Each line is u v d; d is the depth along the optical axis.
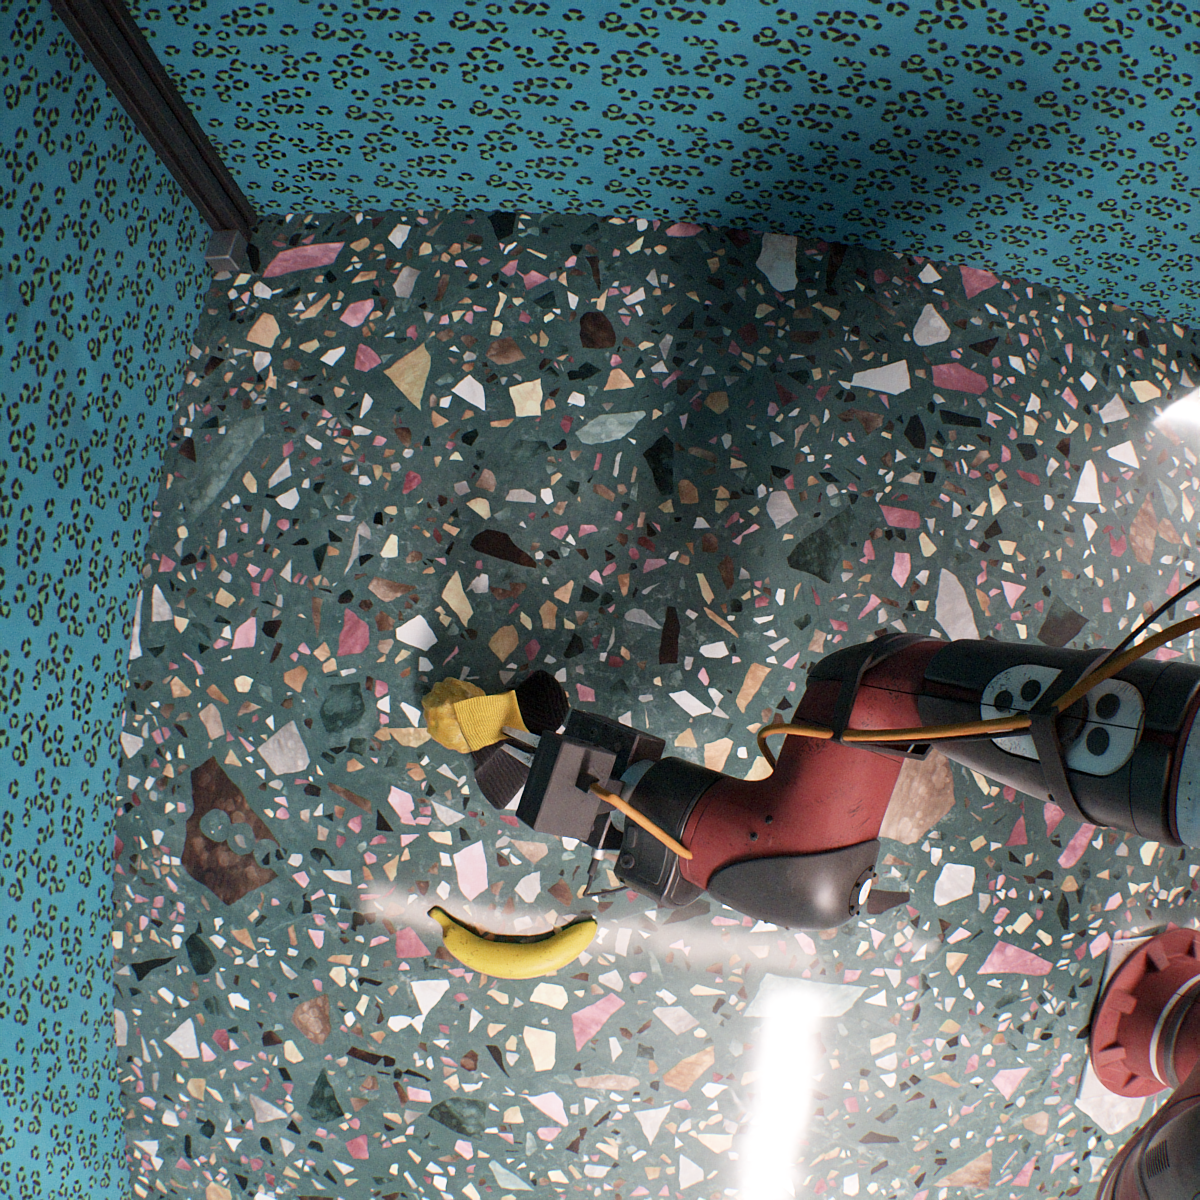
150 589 0.871
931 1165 0.761
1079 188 0.711
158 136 0.707
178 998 0.802
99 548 0.779
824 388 0.891
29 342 0.607
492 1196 0.767
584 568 0.866
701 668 0.850
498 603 0.862
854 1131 0.772
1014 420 0.884
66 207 0.610
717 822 0.594
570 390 0.894
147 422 0.843
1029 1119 0.765
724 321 0.904
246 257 0.931
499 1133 0.779
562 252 0.920
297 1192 0.766
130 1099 0.781
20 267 0.568
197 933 0.814
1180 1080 0.627
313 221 0.936
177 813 0.834
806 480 0.876
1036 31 0.520
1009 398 0.888
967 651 0.491
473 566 0.868
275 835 0.830
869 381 0.892
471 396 0.895
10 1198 0.520
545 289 0.913
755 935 0.809
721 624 0.856
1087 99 0.580
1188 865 0.804
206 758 0.842
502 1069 0.791
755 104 0.701
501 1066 0.792
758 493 0.875
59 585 0.712
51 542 0.691
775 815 0.572
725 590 0.861
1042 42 0.530
